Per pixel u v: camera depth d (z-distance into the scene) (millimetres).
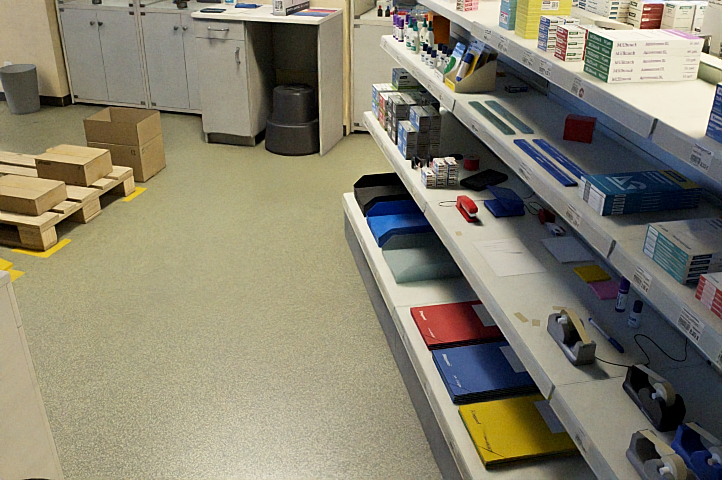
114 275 3257
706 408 1471
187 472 2182
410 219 3153
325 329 2885
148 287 3165
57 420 2381
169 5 5218
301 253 3461
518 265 2014
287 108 4570
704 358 1627
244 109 4645
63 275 3252
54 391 2517
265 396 2510
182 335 2838
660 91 1448
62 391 2517
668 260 1273
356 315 2978
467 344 2360
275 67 4877
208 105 4713
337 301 3075
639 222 1467
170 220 3780
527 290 1896
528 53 1785
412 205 3203
